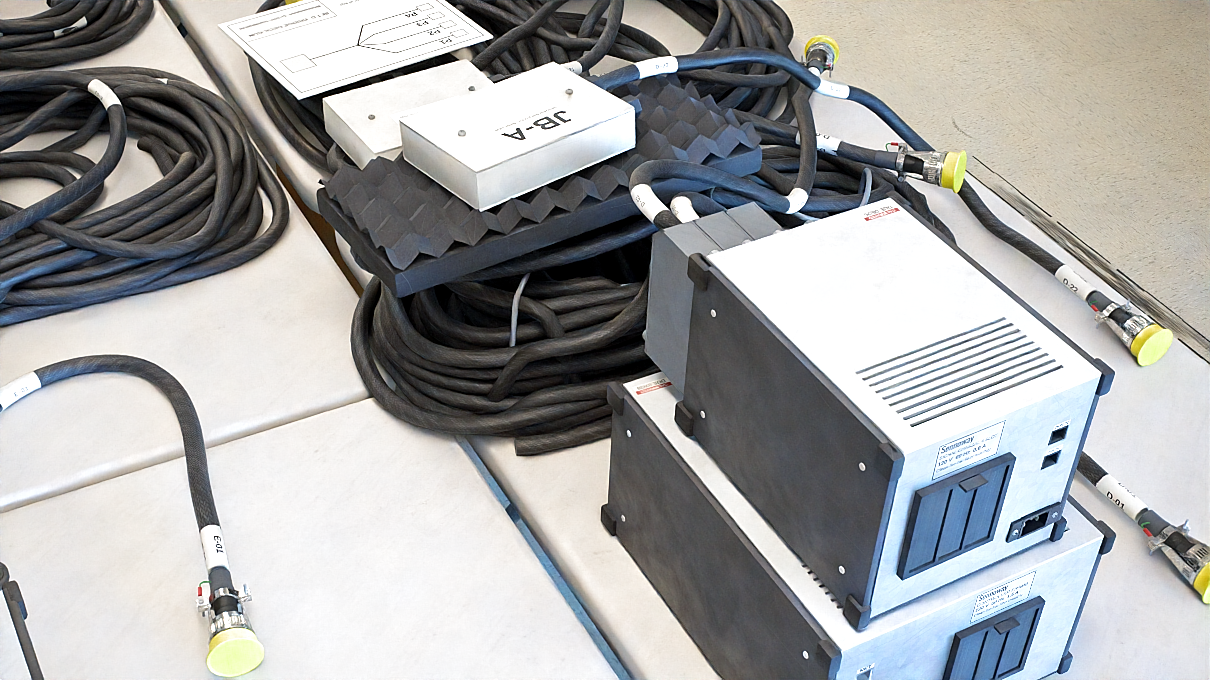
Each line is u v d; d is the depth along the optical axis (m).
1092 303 1.742
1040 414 1.121
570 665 1.359
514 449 1.564
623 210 1.558
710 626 1.336
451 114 1.553
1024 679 1.342
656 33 2.230
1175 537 1.459
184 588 1.409
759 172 1.782
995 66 3.695
